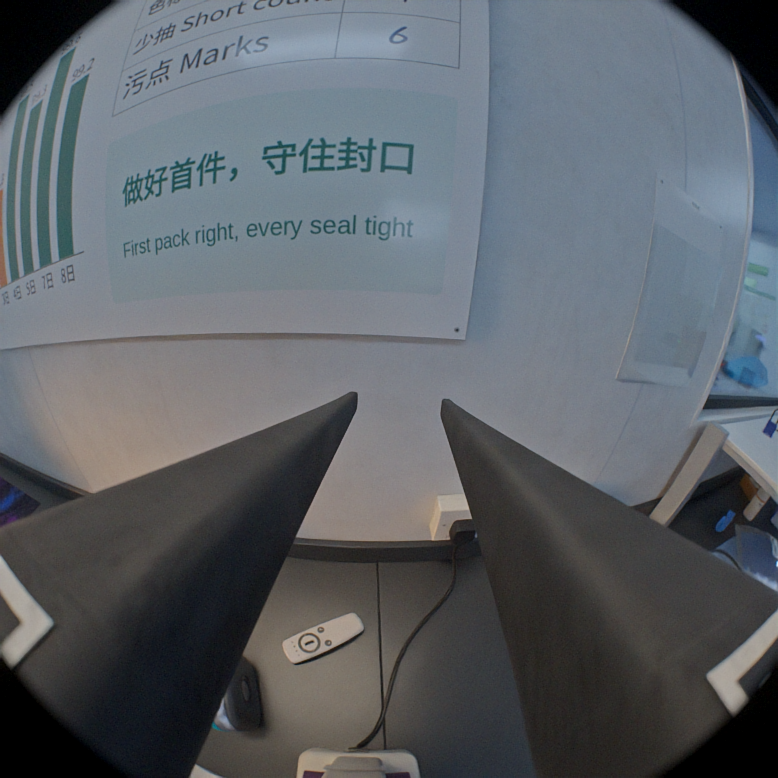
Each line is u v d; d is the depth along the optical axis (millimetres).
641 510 539
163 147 182
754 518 426
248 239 248
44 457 388
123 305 259
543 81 179
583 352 340
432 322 302
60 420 341
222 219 234
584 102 186
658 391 383
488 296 303
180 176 203
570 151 221
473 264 274
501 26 142
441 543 493
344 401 102
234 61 146
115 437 364
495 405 370
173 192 210
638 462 466
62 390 313
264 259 259
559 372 352
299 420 70
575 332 327
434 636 372
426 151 219
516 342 330
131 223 215
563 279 295
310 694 264
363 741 193
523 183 244
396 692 281
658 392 384
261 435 56
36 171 127
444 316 299
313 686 277
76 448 375
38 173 131
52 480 409
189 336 300
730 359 4855
